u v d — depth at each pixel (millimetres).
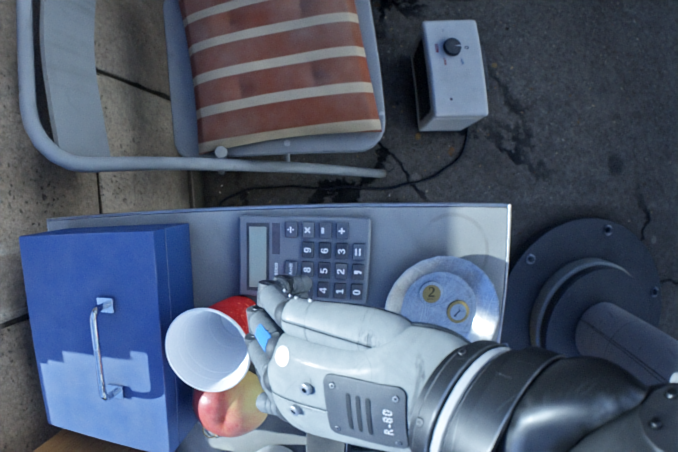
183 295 440
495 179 818
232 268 439
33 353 614
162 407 411
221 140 672
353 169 868
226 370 377
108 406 446
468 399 105
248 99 623
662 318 607
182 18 664
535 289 775
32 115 475
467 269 313
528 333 798
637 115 570
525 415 83
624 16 517
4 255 559
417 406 125
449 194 886
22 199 588
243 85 625
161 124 983
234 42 610
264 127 627
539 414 79
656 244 599
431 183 903
